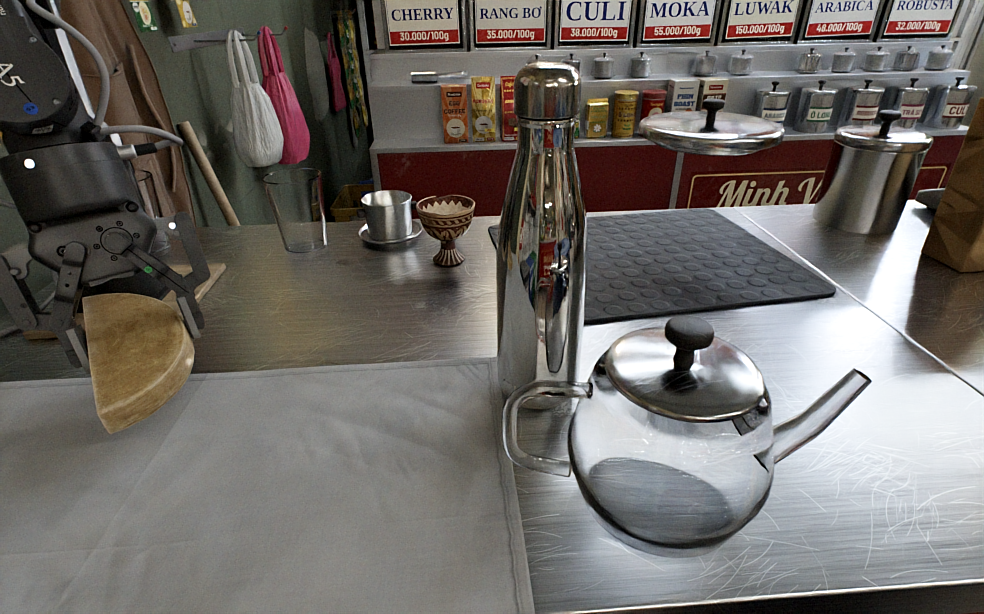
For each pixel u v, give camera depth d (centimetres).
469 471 38.1
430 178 187.4
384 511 35.2
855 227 74.7
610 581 30.9
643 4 187.3
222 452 40.1
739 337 52.6
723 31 194.0
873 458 38.7
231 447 40.5
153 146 42.5
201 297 60.8
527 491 36.6
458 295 61.0
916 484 36.6
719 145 60.0
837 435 40.8
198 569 31.8
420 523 34.4
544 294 37.2
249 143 129.8
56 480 38.0
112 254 41.5
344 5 293.3
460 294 61.2
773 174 195.1
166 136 41.9
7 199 71.2
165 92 110.7
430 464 38.7
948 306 57.2
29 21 33.6
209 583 30.9
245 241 75.7
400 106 186.6
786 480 37.1
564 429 41.8
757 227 77.4
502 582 30.7
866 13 193.5
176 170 108.3
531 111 32.5
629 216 80.8
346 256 70.8
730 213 82.5
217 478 37.9
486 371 48.3
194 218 115.1
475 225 79.8
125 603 29.9
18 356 51.7
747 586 30.5
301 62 207.7
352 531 33.9
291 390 46.3
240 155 132.4
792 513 34.7
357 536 33.6
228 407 44.5
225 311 58.6
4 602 30.1
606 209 197.8
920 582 30.5
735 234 74.1
